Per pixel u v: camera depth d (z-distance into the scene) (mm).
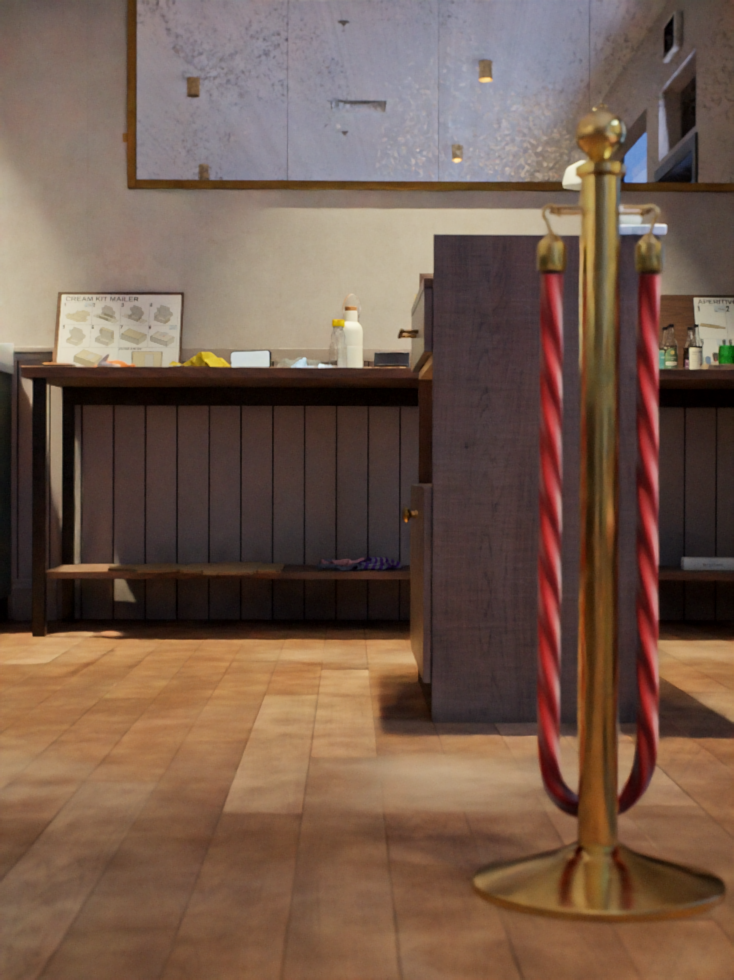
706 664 4564
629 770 2933
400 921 1943
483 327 3481
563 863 2059
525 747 3177
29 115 5852
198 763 2991
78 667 4449
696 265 5891
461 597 3486
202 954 1807
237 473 5874
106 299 5840
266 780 2827
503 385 3483
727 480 5900
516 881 2041
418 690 4000
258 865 2217
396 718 3548
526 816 2541
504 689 3489
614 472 2075
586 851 2069
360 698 3857
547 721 2087
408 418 5882
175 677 4238
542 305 2087
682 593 5901
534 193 5880
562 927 1920
